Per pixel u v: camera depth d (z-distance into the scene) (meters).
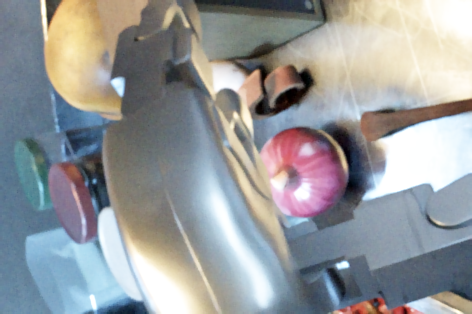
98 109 0.372
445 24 0.273
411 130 0.312
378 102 0.318
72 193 0.365
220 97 0.213
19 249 0.543
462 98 0.284
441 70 0.285
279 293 0.103
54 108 0.493
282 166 0.303
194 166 0.105
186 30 0.145
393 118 0.294
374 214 0.127
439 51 0.281
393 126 0.297
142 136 0.109
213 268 0.100
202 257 0.100
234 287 0.100
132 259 0.099
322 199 0.322
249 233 0.105
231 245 0.102
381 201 0.129
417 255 0.119
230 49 0.320
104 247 0.360
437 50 0.282
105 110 0.374
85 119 0.532
